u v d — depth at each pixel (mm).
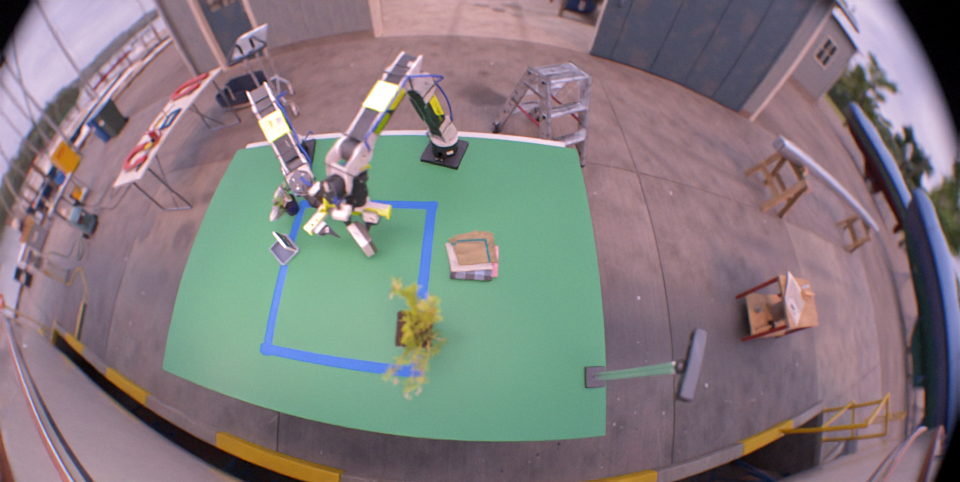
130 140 2608
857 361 1479
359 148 557
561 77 1510
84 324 1422
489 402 710
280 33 2706
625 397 1550
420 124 2306
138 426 722
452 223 895
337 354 739
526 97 2514
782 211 2158
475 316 792
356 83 2576
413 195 930
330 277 819
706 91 2944
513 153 1014
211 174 2129
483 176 967
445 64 2719
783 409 1420
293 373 711
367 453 1405
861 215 1586
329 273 824
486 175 970
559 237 890
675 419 1482
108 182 2241
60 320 1342
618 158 2264
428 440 1453
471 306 802
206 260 825
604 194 2096
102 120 2174
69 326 1356
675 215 2072
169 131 1433
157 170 2216
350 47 2952
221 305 768
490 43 2978
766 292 1844
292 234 869
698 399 1524
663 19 2172
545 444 1454
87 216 1690
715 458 1274
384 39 3015
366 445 1422
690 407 1506
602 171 2187
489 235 880
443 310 795
